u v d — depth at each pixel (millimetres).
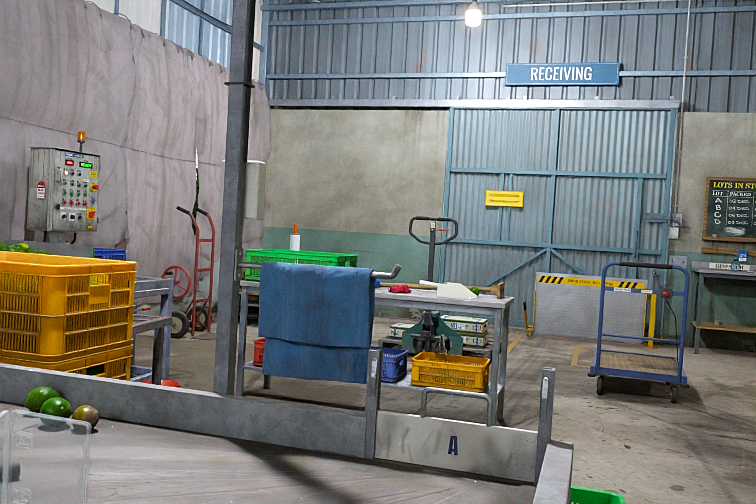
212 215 8272
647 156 8073
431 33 8978
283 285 1296
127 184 6733
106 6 6615
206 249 8211
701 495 3200
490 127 8589
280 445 1265
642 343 7789
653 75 8151
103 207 6425
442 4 8814
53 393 1372
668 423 4465
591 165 8251
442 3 8775
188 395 1321
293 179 9410
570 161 8326
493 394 3936
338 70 9351
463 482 1131
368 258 9117
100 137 6387
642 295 7769
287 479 1099
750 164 7813
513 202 8471
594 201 8253
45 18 5638
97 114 6260
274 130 9483
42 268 2162
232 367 1341
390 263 9032
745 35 7930
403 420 1209
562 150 8360
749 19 7916
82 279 2269
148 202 7150
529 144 8466
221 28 8519
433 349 6004
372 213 9094
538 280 8094
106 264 2361
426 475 1153
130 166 6783
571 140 8324
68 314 2210
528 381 5519
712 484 3358
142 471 1098
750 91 7943
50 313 2160
